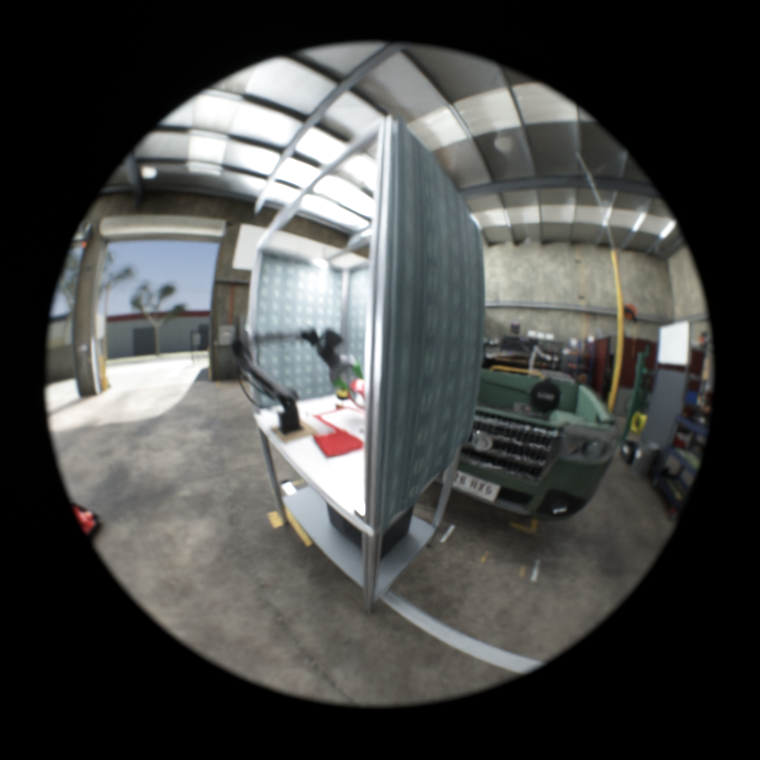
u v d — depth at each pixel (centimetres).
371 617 44.3
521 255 593.1
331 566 72.8
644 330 268.6
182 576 31.9
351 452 60.1
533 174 219.7
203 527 70.7
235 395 361.8
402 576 68.7
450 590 56.6
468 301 46.2
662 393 71.4
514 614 31.9
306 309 102.7
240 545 70.4
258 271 73.2
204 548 56.7
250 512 99.1
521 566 59.0
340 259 752.6
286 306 92.2
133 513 44.1
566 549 55.8
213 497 99.8
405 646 28.6
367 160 302.9
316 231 631.1
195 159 152.1
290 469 159.7
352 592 58.0
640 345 167.0
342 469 50.7
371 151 283.5
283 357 96.0
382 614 46.1
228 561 56.4
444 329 37.0
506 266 651.6
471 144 203.5
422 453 35.4
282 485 135.9
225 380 493.0
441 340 35.7
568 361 501.2
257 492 120.9
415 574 69.5
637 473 76.0
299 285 95.3
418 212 25.5
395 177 21.2
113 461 68.1
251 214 435.3
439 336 33.7
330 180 397.7
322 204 523.2
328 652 23.7
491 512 109.8
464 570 67.6
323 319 111.0
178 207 246.6
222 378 495.4
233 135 139.9
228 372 508.5
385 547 65.6
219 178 260.8
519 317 655.1
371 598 41.7
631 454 97.9
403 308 24.0
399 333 23.8
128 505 45.9
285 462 169.3
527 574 52.2
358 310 114.9
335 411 96.6
